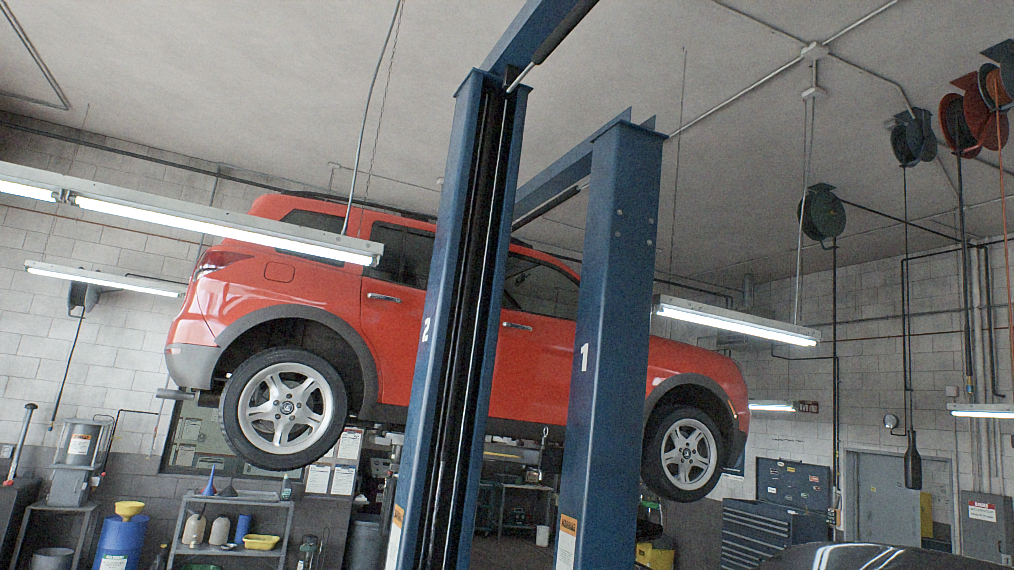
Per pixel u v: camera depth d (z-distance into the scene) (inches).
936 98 152.83
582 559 109.09
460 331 109.33
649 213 127.39
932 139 158.96
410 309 135.78
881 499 277.44
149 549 229.09
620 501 113.91
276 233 100.33
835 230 206.12
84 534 205.34
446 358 114.81
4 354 221.20
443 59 162.58
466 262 112.27
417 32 152.27
